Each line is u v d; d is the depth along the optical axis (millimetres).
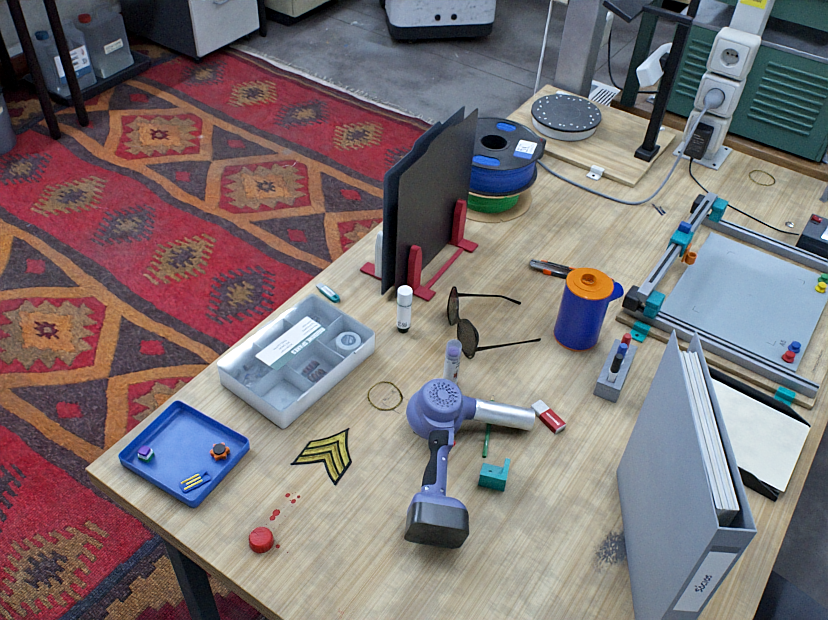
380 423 1238
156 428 1208
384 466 1181
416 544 1090
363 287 1464
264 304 2476
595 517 1133
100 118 3225
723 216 1671
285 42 3797
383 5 4062
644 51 1972
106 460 1168
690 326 1380
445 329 1394
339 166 3042
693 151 1741
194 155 3060
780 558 1922
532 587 1052
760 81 1880
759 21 1585
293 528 1100
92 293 2482
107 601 1769
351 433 1222
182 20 3449
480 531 1109
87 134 3136
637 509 1058
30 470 2008
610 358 1314
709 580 845
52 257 2598
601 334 1401
